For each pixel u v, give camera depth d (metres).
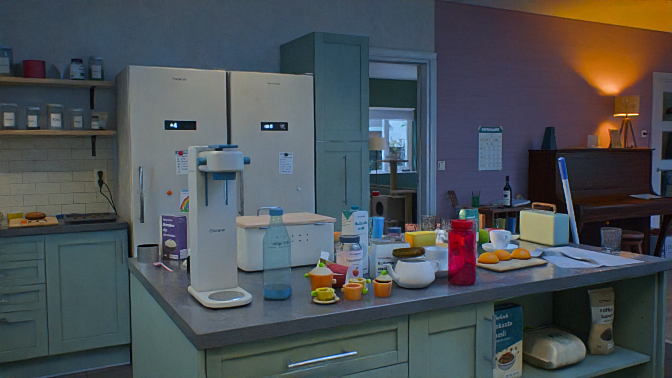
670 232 6.282
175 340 1.601
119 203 4.001
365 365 1.612
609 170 5.899
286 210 3.949
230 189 1.704
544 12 5.791
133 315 2.276
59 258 3.368
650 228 6.249
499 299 1.861
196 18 4.254
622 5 5.529
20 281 3.273
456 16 5.369
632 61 6.568
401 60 5.110
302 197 4.000
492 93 5.621
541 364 2.139
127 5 4.027
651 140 6.785
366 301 1.644
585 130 6.263
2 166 3.717
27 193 3.791
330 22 4.766
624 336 2.363
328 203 4.150
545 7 5.584
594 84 6.292
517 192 5.842
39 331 3.331
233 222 1.713
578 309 2.558
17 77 3.534
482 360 1.814
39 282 3.318
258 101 3.815
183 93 3.584
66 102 3.879
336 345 1.574
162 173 3.550
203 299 1.600
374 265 1.908
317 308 1.576
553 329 2.254
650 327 2.261
